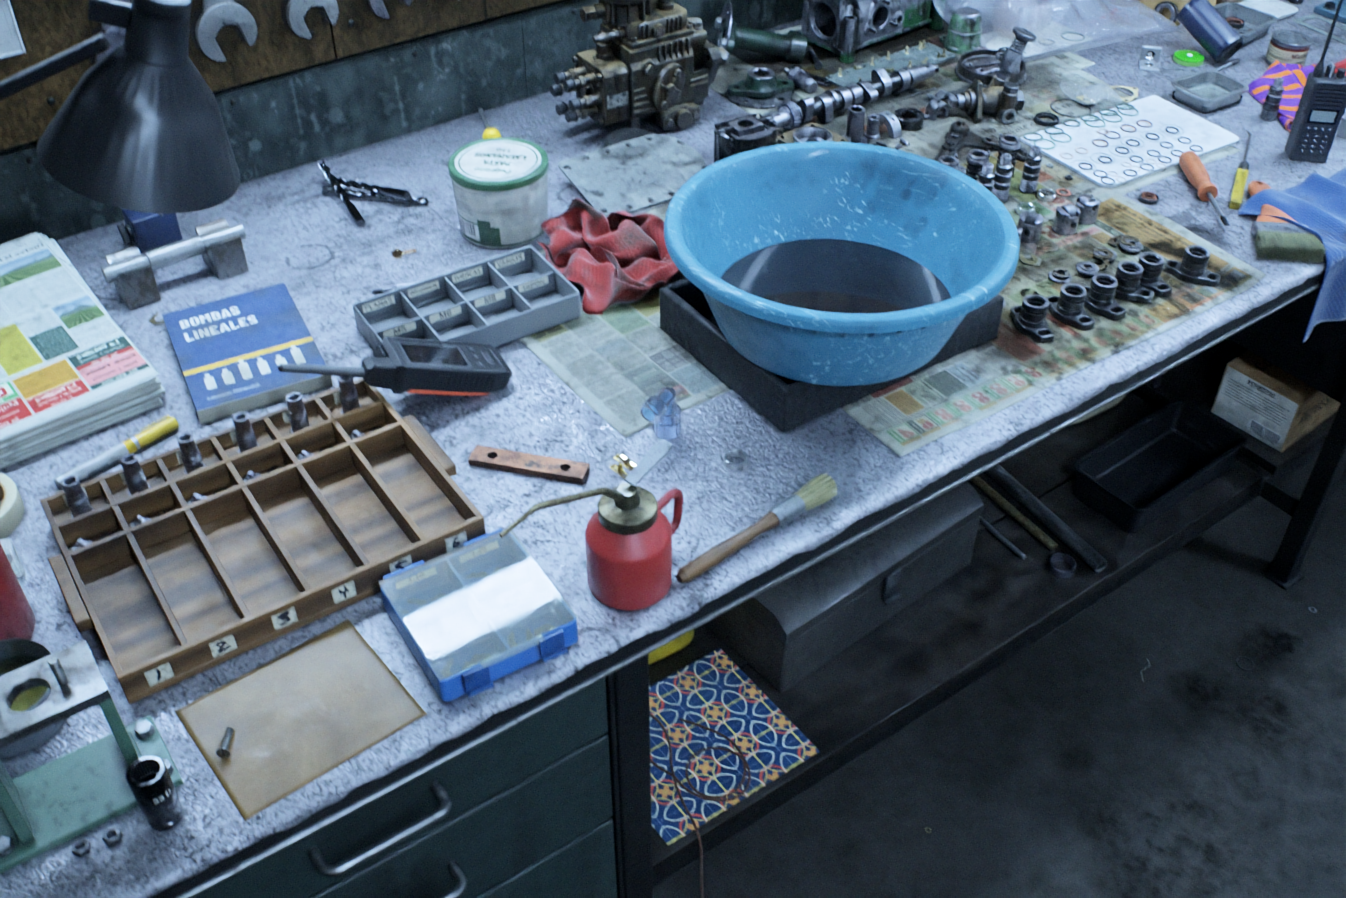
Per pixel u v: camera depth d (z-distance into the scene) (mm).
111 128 940
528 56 1971
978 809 2057
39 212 1653
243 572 1208
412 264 1637
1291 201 1734
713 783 1861
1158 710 2208
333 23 1715
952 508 2090
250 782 1036
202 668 1122
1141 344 1506
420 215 1732
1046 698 2230
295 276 1616
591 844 1383
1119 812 2051
